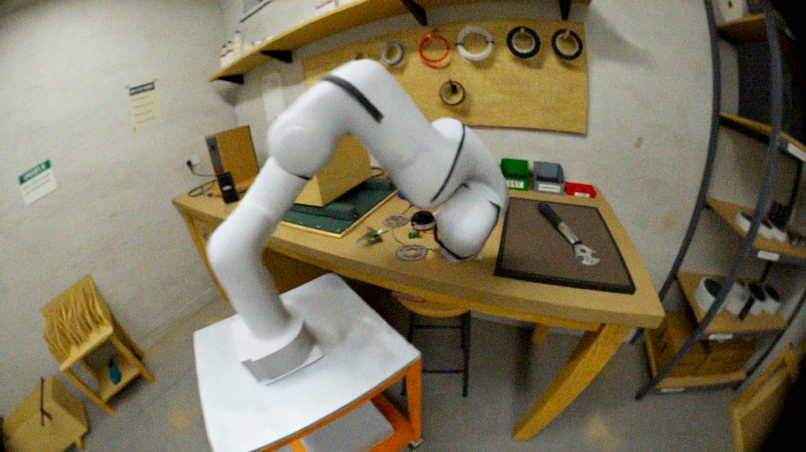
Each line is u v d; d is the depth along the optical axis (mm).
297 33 918
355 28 978
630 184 682
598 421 580
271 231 412
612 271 360
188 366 1074
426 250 549
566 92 687
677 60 369
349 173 804
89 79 651
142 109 1039
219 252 295
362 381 372
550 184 728
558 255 443
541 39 646
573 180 817
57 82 454
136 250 1127
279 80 1322
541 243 491
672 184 562
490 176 312
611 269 366
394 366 395
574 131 729
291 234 690
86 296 757
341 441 564
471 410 846
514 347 1100
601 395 684
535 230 541
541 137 823
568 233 476
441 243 384
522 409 784
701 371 351
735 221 273
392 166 281
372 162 1263
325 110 243
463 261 498
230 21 1309
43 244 521
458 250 350
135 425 599
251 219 362
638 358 744
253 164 1234
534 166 802
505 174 865
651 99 511
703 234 501
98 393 653
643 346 785
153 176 1201
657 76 457
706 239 492
